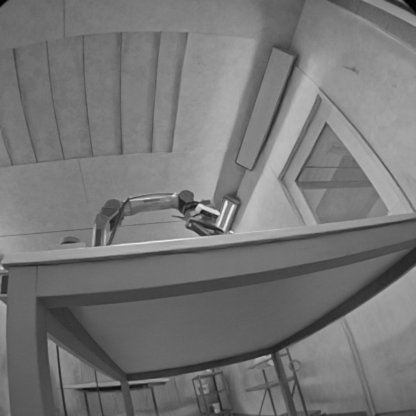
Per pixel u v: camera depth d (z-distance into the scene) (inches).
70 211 118.94
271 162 100.66
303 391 85.00
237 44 74.80
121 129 92.01
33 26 52.88
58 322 15.89
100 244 34.64
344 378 64.71
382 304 54.95
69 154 94.79
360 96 54.76
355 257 17.94
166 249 14.85
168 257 15.03
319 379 76.42
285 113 87.51
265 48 77.20
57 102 76.66
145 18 62.29
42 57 62.36
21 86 67.13
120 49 68.54
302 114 78.60
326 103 66.81
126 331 26.57
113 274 13.89
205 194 131.15
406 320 47.19
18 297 12.00
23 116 75.96
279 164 95.38
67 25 56.81
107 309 20.40
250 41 74.48
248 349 60.92
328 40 59.89
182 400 190.25
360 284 34.86
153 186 118.97
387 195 52.92
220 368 188.01
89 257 13.80
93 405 174.49
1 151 83.20
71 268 13.62
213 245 15.53
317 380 77.44
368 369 57.08
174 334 31.37
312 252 16.78
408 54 37.86
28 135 82.53
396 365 48.02
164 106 89.09
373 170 56.25
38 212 113.88
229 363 65.84
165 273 14.44
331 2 43.10
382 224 19.29
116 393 184.79
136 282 13.86
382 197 54.46
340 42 55.85
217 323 31.05
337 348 69.15
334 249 17.22
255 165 113.62
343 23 52.35
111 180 110.26
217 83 85.47
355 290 37.26
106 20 59.58
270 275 16.24
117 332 26.36
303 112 77.95
